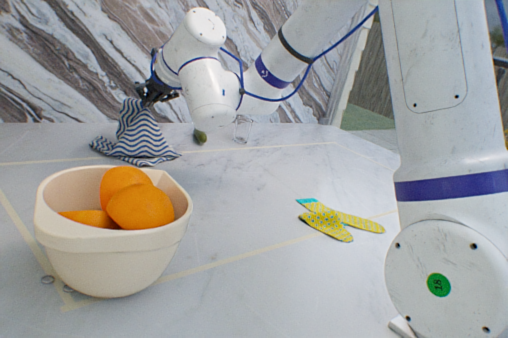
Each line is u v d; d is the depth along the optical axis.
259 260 0.861
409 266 0.538
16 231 0.762
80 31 1.256
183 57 0.938
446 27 0.518
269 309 0.725
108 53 1.338
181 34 0.928
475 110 0.515
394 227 1.177
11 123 1.229
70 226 0.547
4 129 1.177
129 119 1.247
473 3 0.525
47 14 1.181
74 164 1.074
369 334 0.726
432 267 0.516
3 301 0.605
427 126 0.532
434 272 0.515
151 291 0.698
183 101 1.601
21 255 0.705
